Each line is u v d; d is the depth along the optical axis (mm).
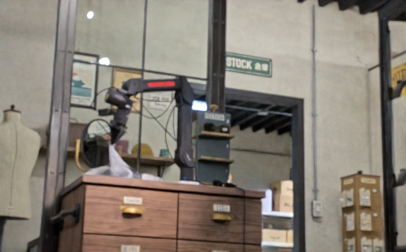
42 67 5300
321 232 5843
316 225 5840
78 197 2949
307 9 6252
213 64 3697
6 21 5278
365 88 6295
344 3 6294
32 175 5110
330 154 6029
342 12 6377
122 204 2898
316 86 6121
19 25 5306
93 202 2858
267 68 5979
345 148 6094
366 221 5507
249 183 10392
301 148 5932
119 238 2865
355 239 5509
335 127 6102
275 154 10626
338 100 6170
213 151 3376
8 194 4680
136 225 2901
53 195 3265
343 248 5644
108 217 2867
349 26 6373
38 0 5398
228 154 3401
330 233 5870
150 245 2904
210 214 3024
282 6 6166
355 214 5544
